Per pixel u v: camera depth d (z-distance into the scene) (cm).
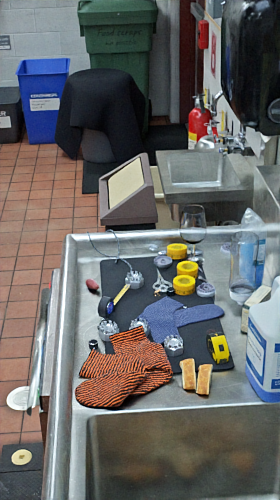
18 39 580.5
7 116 552.1
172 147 545.3
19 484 244.0
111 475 157.5
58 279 205.3
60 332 166.8
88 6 505.5
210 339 162.1
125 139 494.1
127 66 532.2
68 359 158.3
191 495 162.6
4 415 276.3
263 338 142.5
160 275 197.4
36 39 581.4
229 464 158.2
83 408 149.6
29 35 579.4
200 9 517.2
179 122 598.9
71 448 139.1
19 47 583.9
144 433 151.6
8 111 549.8
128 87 490.1
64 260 198.9
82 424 145.2
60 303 179.0
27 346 317.1
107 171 504.0
